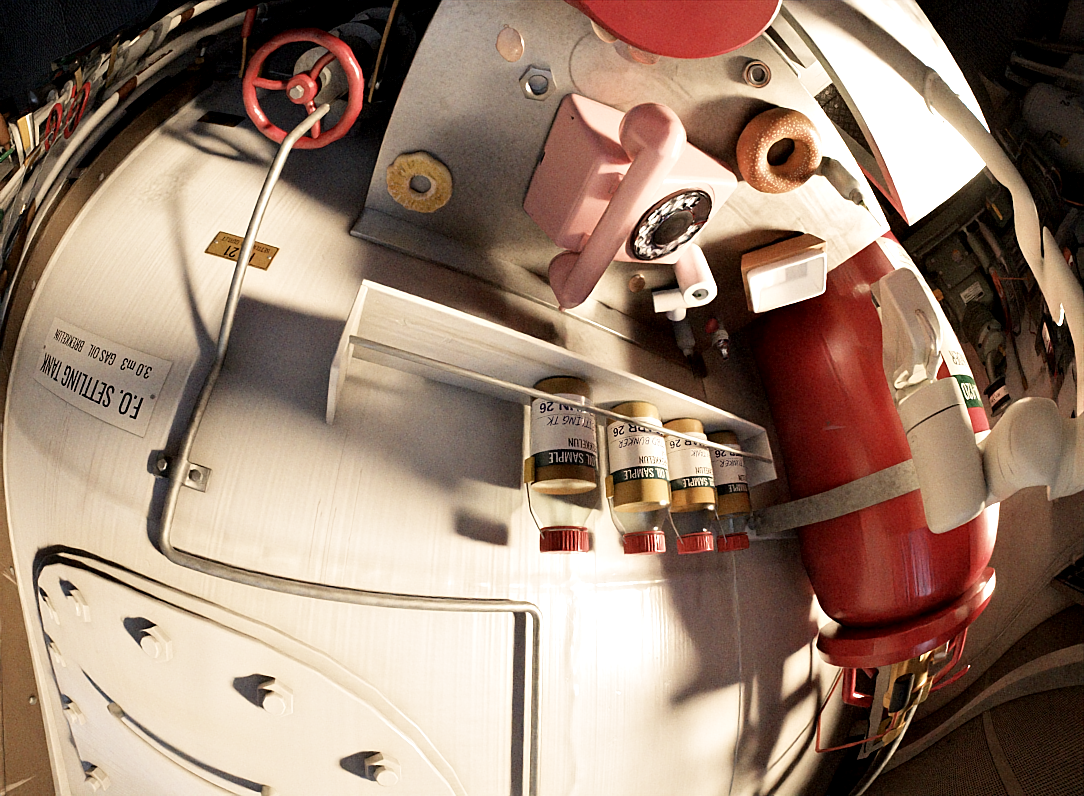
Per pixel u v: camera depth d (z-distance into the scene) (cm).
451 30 22.9
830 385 44.9
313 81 24.8
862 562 34.2
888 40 16.0
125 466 17.7
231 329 24.5
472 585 29.1
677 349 61.1
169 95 23.7
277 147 37.0
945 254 75.2
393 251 39.9
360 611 23.7
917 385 26.6
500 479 34.9
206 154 30.7
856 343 42.1
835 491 40.9
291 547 23.2
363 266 36.9
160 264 24.3
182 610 15.3
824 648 37.6
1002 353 48.9
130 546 15.7
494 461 35.4
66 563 9.2
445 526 30.2
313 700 16.9
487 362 32.8
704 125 29.9
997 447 13.1
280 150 21.7
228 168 32.0
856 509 36.7
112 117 19.8
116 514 15.8
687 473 38.6
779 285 45.7
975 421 27.1
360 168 42.9
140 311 22.0
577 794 22.7
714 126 29.8
